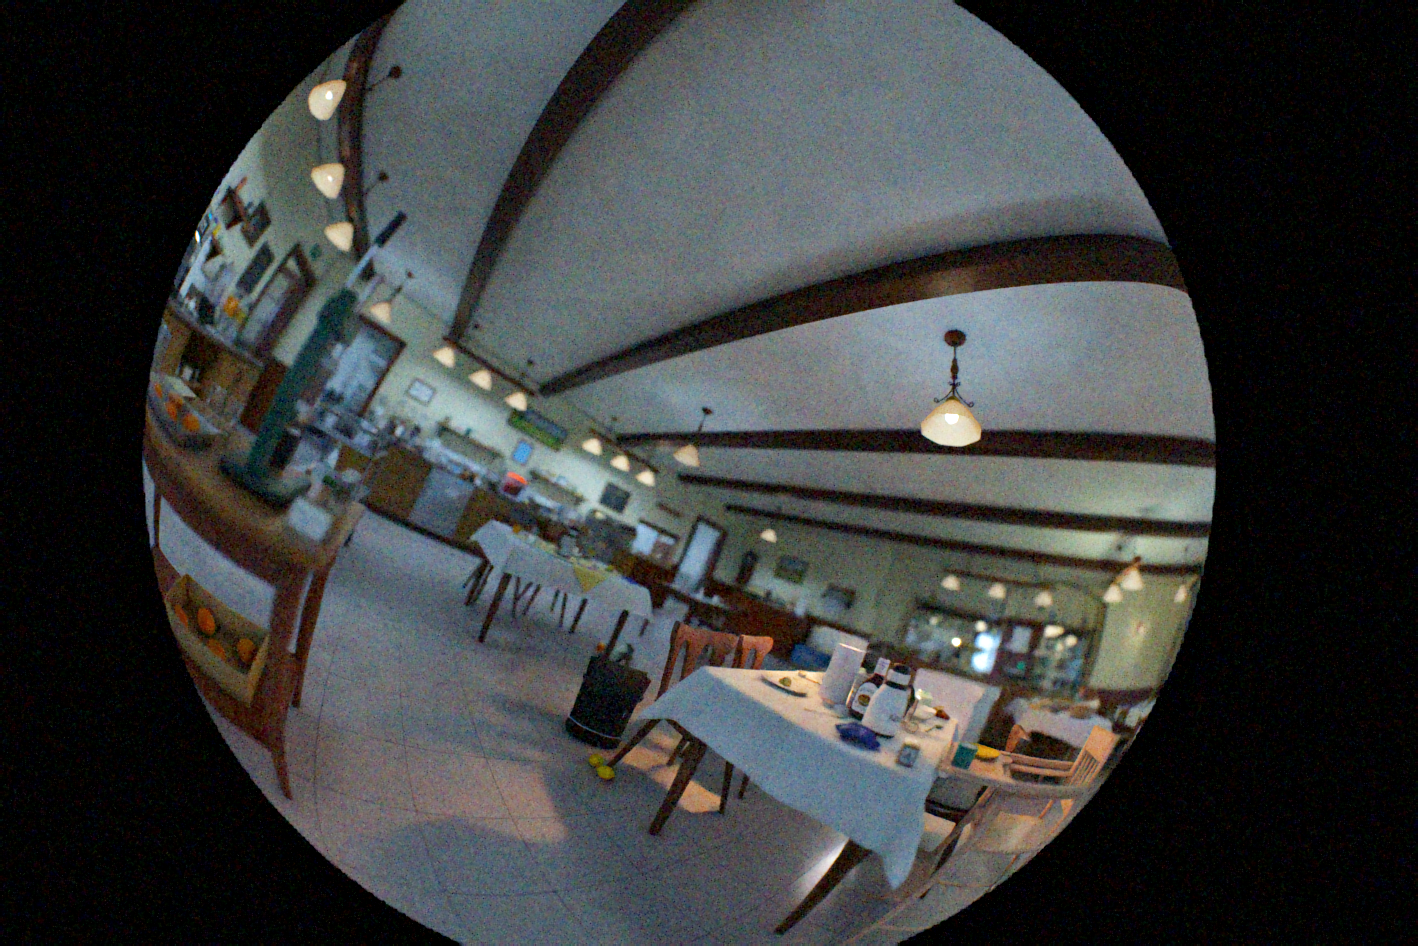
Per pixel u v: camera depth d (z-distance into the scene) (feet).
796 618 20.316
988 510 10.087
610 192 5.510
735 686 3.406
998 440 6.720
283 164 3.550
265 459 1.465
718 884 2.316
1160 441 3.318
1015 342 4.632
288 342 9.647
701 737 3.260
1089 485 6.238
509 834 2.248
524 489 15.758
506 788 2.971
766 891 2.230
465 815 2.218
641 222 6.003
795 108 3.154
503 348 14.786
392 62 2.609
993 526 11.315
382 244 1.993
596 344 11.361
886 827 1.658
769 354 8.410
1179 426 2.644
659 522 22.743
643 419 16.495
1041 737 6.604
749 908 1.907
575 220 6.437
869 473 12.107
